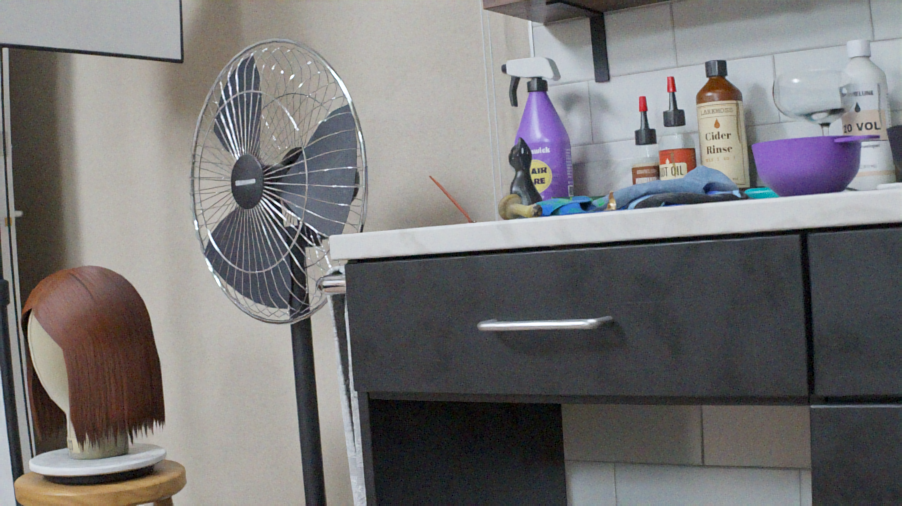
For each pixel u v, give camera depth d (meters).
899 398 0.966
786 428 1.524
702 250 1.052
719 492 1.588
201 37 2.170
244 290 1.658
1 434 2.294
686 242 1.062
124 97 2.319
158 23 1.866
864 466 0.966
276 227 1.613
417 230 1.235
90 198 2.405
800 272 0.996
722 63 1.478
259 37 2.075
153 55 1.857
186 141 2.207
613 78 1.656
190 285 2.220
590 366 1.129
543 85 1.616
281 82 2.047
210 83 2.159
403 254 1.249
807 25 1.475
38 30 1.656
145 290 2.306
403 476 1.377
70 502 1.530
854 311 0.968
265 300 1.637
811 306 1.011
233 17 2.114
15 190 2.587
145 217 2.294
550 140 1.592
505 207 1.274
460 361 1.223
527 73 1.625
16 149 2.578
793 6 1.485
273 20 2.053
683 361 1.069
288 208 1.652
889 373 0.950
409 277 1.257
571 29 1.692
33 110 2.528
